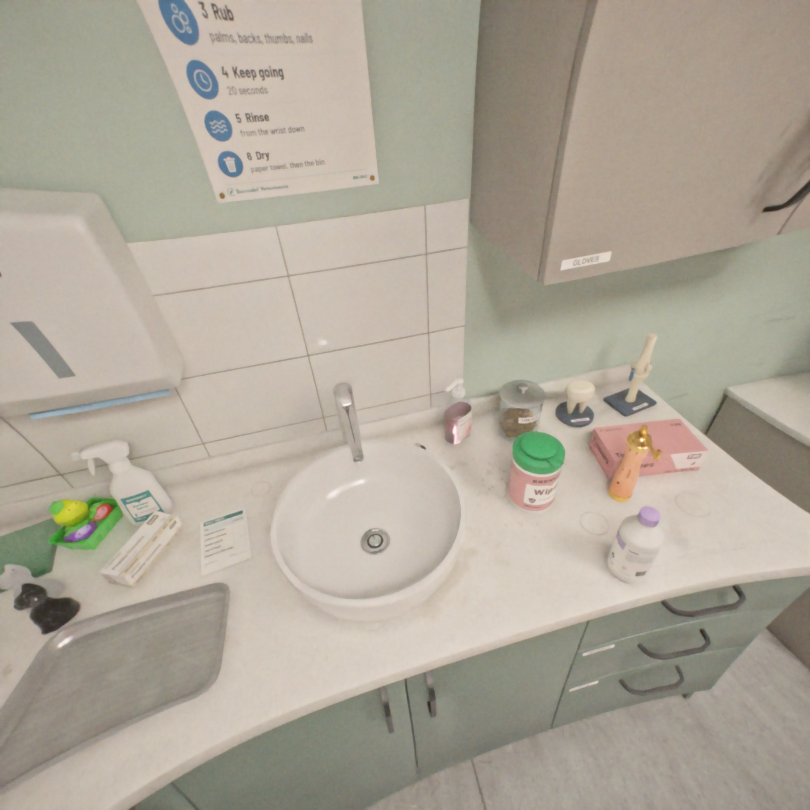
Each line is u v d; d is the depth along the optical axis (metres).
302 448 1.242
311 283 0.971
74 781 0.792
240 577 0.991
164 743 0.796
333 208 0.898
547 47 0.621
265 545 1.047
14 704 0.863
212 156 0.797
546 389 1.351
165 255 0.868
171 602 0.954
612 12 0.548
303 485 1.030
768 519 1.039
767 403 1.516
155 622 0.934
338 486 1.104
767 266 1.296
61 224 0.698
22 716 0.862
